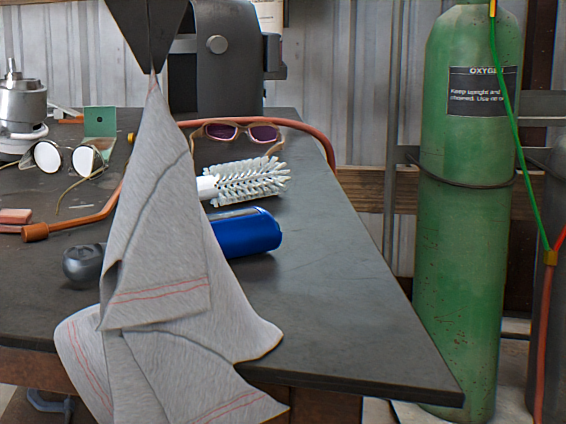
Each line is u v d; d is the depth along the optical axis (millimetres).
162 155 378
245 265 558
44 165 892
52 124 1266
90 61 2257
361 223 640
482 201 1298
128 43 373
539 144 1757
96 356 431
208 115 1091
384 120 1947
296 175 819
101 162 823
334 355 413
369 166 1832
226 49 1073
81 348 436
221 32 1073
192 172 382
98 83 2249
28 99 927
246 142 1016
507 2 1787
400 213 1799
